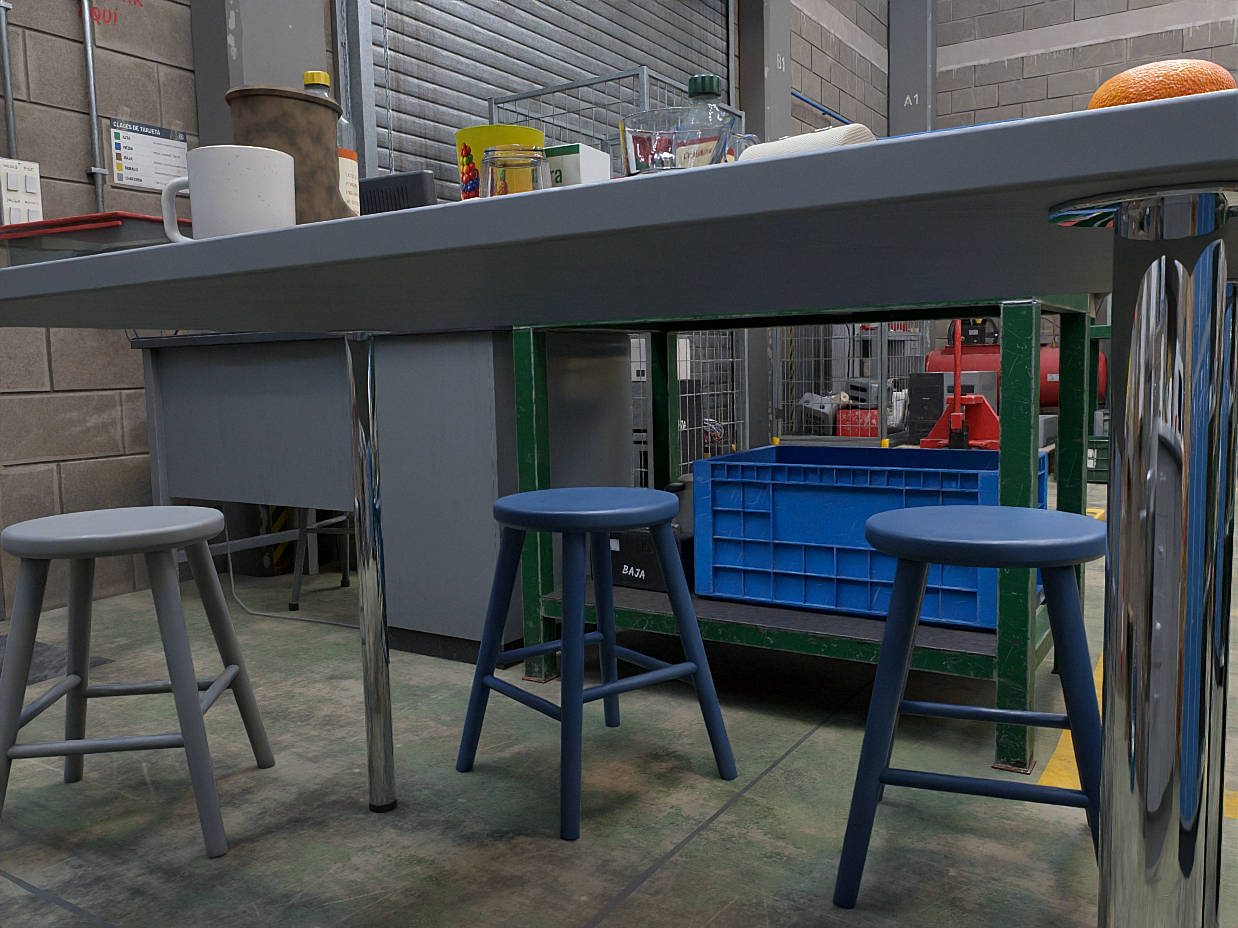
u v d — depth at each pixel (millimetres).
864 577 1809
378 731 1467
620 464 2517
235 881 1289
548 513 1425
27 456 2767
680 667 1531
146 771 1656
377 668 1458
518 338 2016
